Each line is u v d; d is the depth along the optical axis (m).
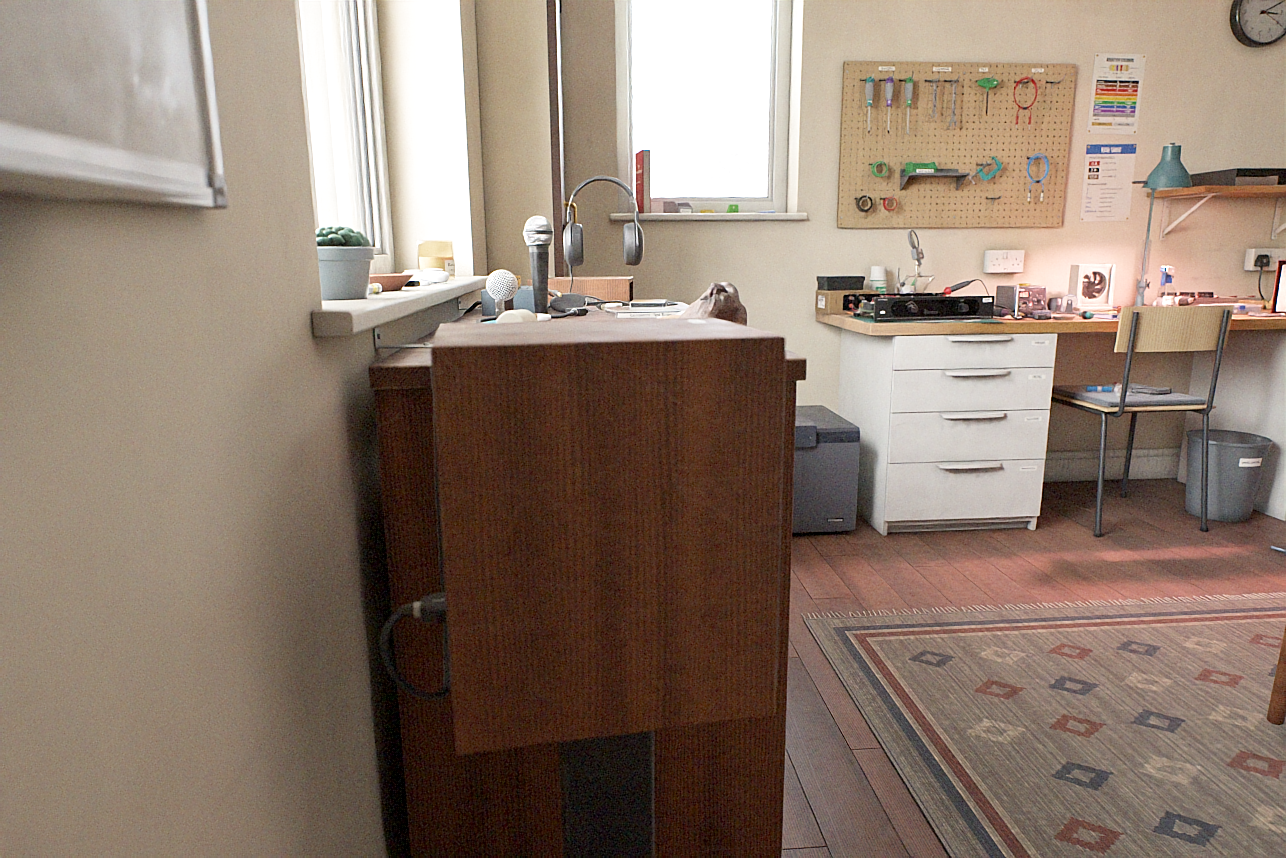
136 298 0.459
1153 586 2.433
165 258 0.493
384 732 0.995
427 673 0.928
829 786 1.533
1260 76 3.270
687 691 0.652
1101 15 3.168
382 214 1.867
